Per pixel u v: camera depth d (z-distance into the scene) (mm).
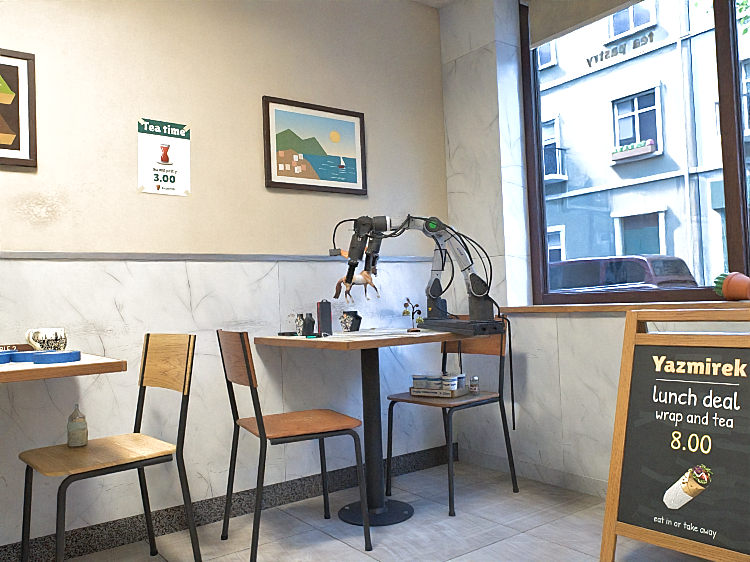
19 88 2233
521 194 3229
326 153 2991
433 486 2960
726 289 2292
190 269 2586
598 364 2716
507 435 2811
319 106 2972
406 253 3274
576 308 2761
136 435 2182
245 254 2726
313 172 2942
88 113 2382
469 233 3334
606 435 2689
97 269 2373
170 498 2491
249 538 2391
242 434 2685
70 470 1740
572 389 2825
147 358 2257
